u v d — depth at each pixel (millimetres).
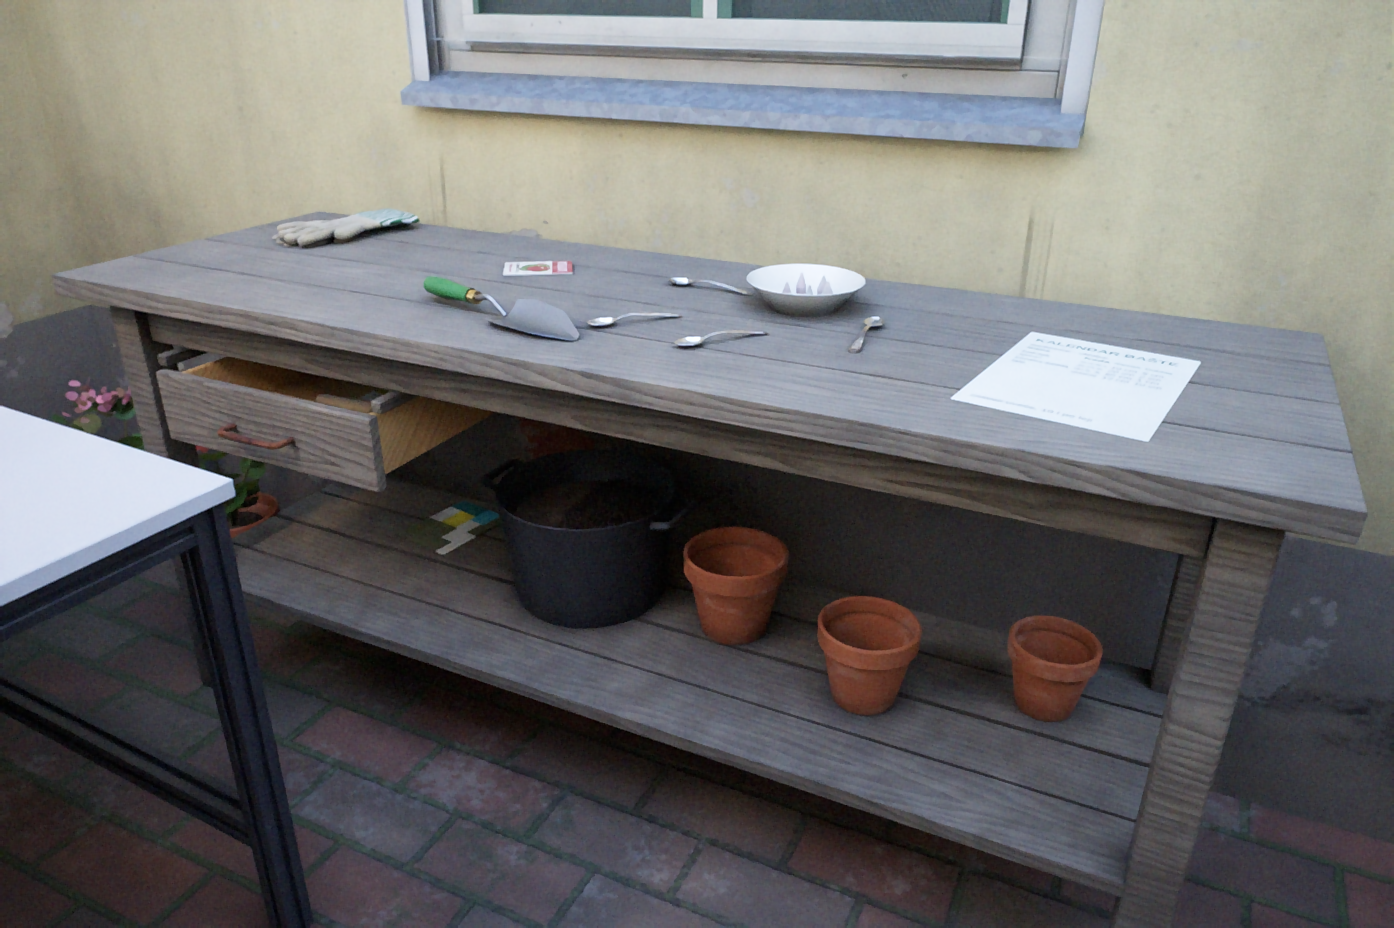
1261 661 1602
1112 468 978
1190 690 1080
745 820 1659
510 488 1764
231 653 1216
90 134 2335
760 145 1640
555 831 1635
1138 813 1219
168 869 1560
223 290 1524
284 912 1392
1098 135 1419
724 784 1734
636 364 1233
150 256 1713
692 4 1637
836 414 1091
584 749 1812
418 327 1363
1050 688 1442
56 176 2439
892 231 1599
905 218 1582
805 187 1634
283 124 2068
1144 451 1008
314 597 1774
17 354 2436
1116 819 1309
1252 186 1361
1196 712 1087
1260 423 1075
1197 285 1436
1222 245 1403
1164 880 1184
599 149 1772
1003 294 1560
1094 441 1030
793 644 1655
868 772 1385
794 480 1855
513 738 1837
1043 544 1689
